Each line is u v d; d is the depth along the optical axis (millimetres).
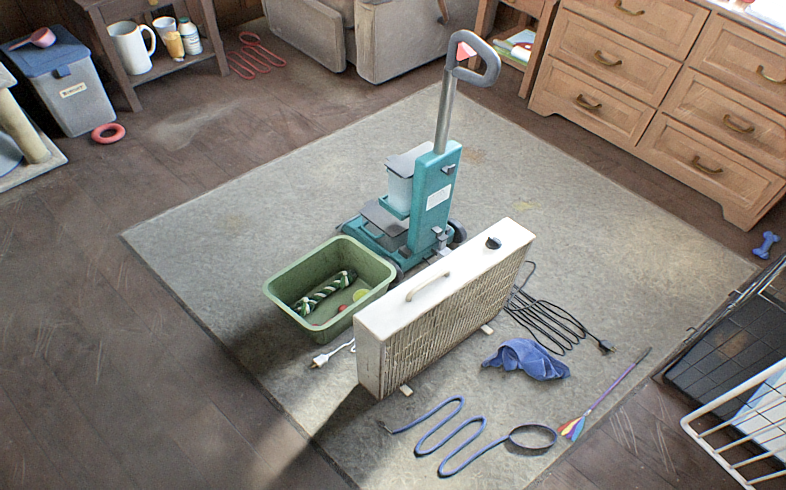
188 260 1997
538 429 1661
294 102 2566
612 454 1626
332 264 1919
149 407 1670
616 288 1979
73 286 1922
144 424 1637
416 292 1312
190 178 2252
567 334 1860
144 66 2422
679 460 1618
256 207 2160
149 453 1586
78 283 1930
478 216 2167
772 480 1579
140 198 2178
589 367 1789
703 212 2224
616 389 1746
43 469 1538
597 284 1987
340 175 2281
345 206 2178
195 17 2756
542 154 2394
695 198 2269
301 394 1704
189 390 1707
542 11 2254
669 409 1716
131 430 1624
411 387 1729
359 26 2345
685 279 2013
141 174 2258
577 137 2476
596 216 2185
